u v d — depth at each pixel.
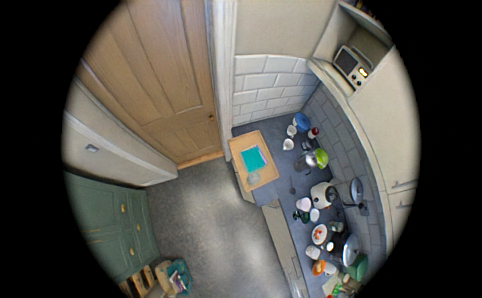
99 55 0.178
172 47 0.391
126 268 0.414
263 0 0.212
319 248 0.567
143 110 0.614
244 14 0.252
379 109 0.221
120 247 0.502
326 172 0.821
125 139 0.599
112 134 0.462
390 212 0.175
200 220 1.347
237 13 0.245
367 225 0.433
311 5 0.217
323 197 0.616
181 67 0.511
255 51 0.406
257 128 0.916
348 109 0.367
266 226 1.392
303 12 0.251
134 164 0.784
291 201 0.714
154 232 1.153
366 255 0.338
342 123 0.635
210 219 1.370
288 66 0.517
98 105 0.327
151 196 1.362
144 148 0.855
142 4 0.150
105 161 0.532
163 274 0.819
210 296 0.848
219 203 1.472
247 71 0.487
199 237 1.248
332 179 0.760
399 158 0.159
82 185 0.346
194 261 1.085
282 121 0.973
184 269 0.948
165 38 0.335
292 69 0.543
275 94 0.712
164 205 1.349
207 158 1.701
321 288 0.398
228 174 1.644
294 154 0.858
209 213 1.402
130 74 0.373
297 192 0.742
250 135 0.876
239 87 0.565
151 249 0.925
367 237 0.404
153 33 0.284
